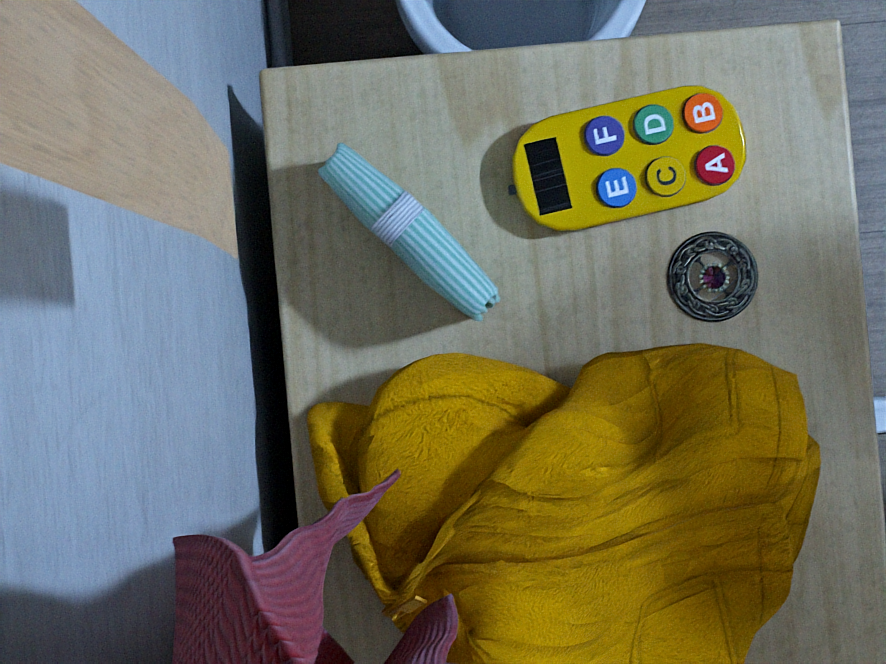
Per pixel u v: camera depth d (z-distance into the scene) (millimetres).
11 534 502
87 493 609
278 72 1123
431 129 1123
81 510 597
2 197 526
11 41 266
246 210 1199
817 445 1106
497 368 1075
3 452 501
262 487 1148
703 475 1046
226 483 973
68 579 568
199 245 948
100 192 324
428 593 1052
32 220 562
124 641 650
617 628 1055
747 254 1120
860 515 1123
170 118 416
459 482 1042
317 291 1123
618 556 1039
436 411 1058
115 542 650
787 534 1068
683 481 1042
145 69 386
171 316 830
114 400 672
